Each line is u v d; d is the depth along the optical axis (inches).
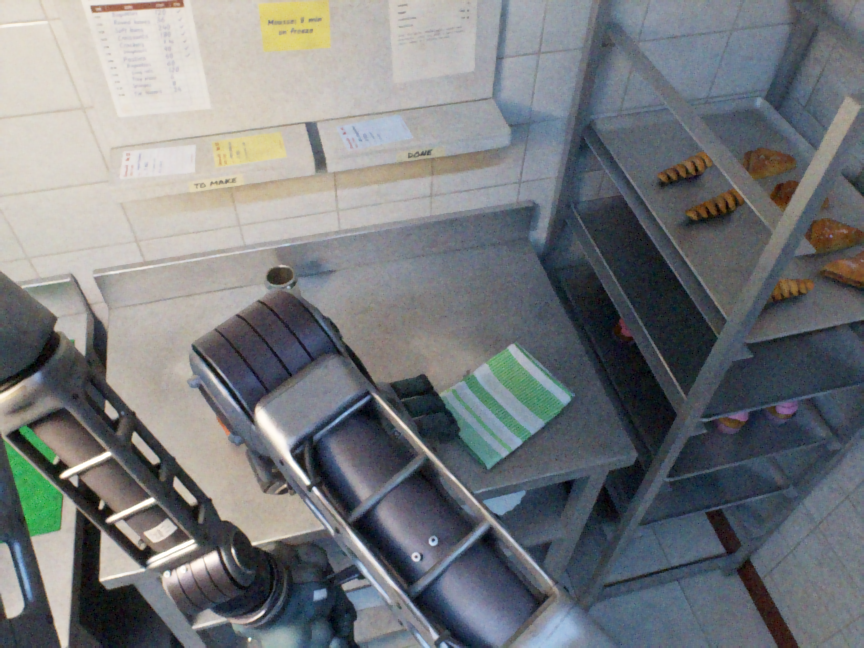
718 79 57.91
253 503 47.62
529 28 50.05
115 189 45.56
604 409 53.07
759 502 74.66
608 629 77.01
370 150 48.42
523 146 57.93
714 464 57.28
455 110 51.70
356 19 45.61
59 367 23.08
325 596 33.89
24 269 54.39
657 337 54.54
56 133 46.92
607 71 54.51
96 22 41.69
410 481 20.40
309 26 45.14
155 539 27.04
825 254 48.34
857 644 64.01
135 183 45.65
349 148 48.42
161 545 27.25
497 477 49.25
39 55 42.96
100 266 56.03
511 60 51.62
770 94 59.44
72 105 45.78
